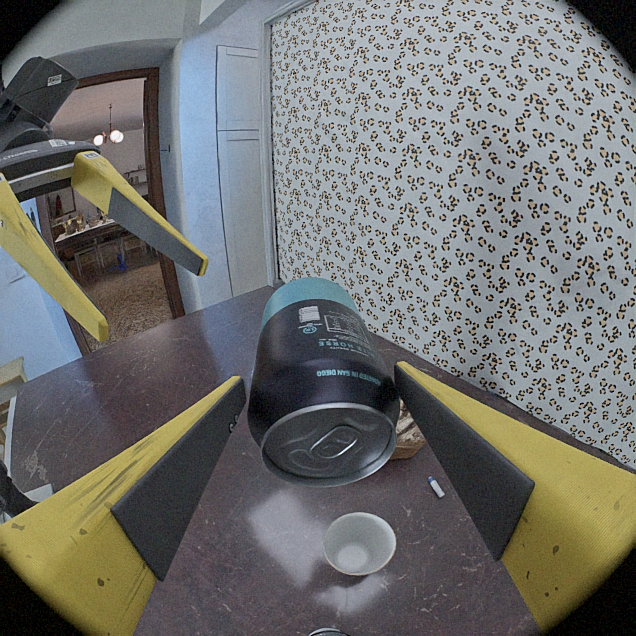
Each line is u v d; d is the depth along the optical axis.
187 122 1.227
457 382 0.607
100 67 0.891
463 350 0.593
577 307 0.363
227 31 1.061
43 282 0.080
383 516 0.351
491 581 0.209
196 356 0.711
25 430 0.394
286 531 0.335
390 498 0.379
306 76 0.637
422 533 0.315
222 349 0.740
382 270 0.710
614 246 0.273
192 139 1.293
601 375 0.339
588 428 0.365
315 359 0.090
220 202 1.574
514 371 0.511
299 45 0.597
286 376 0.089
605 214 0.270
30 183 0.105
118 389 0.580
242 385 0.105
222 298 1.828
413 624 0.180
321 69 0.588
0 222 0.069
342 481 0.099
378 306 0.761
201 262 0.133
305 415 0.084
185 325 0.846
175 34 0.887
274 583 0.256
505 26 0.233
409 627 0.177
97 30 0.569
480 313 0.536
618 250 0.268
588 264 0.326
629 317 0.274
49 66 0.086
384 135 0.557
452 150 0.457
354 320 0.125
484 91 0.348
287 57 0.645
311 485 0.097
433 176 0.515
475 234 0.490
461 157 0.449
